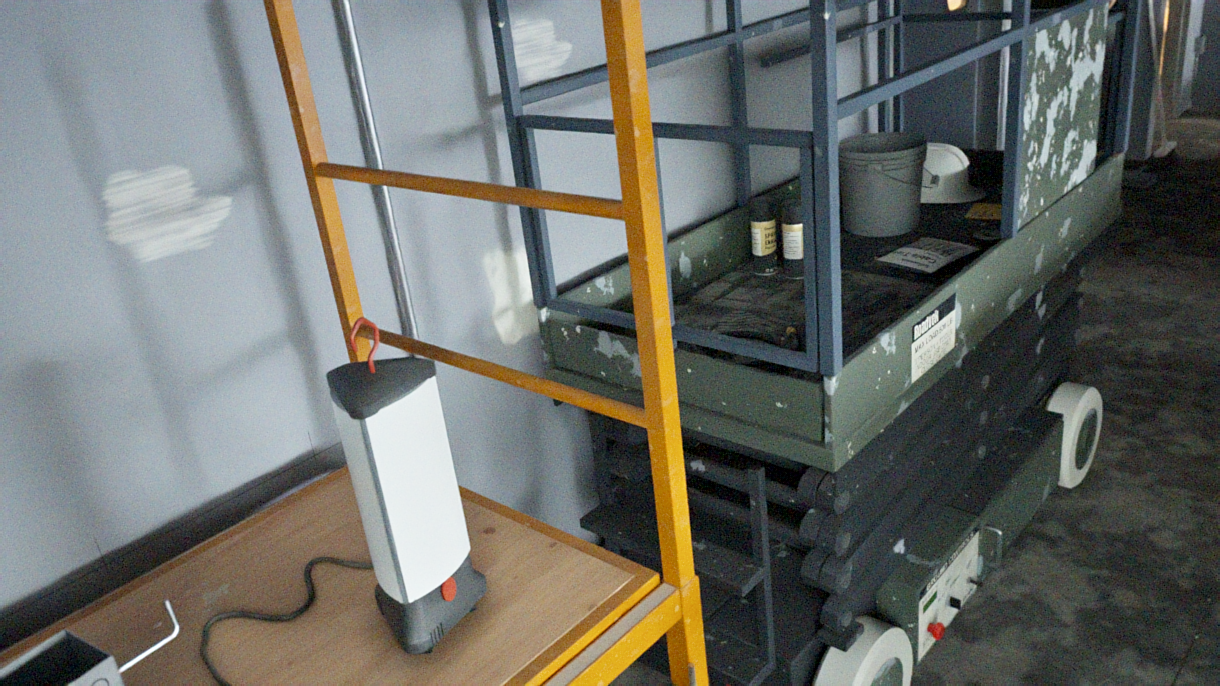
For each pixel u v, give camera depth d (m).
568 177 2.264
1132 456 3.177
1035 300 2.428
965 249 2.479
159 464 1.661
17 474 1.496
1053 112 2.291
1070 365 3.790
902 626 2.283
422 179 1.436
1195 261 4.580
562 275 2.311
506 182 2.125
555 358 2.207
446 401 2.115
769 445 1.857
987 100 4.072
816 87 1.511
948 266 2.456
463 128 2.010
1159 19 5.801
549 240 2.099
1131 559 2.719
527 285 2.231
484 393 2.194
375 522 1.204
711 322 2.356
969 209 2.844
